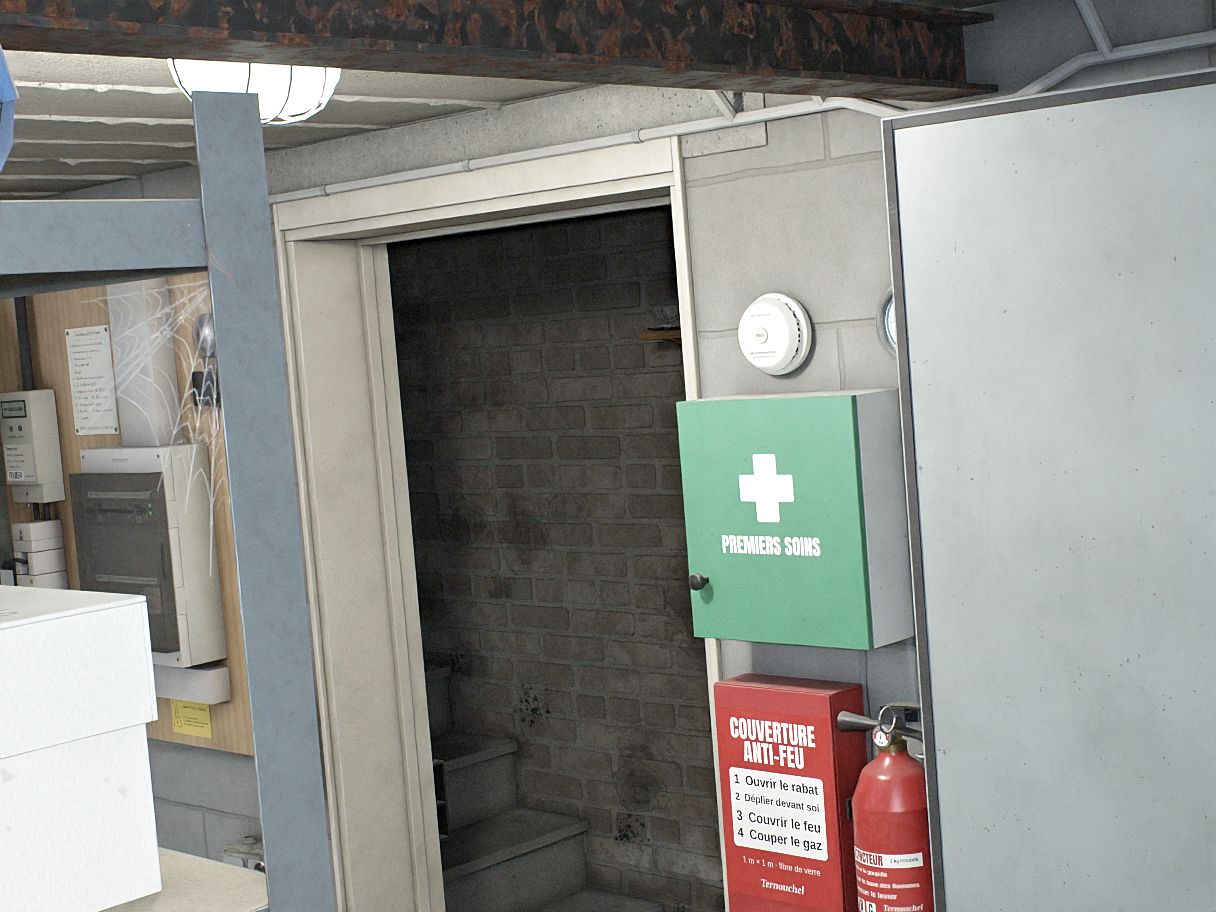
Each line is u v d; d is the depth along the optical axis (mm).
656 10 1737
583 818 4793
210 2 1375
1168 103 1783
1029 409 1907
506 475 4846
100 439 3444
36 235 806
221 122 873
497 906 4565
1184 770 1846
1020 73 2078
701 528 2321
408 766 3169
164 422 3230
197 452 3194
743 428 2257
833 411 2162
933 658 2008
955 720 1999
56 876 886
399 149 2804
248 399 883
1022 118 1877
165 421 3231
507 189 2643
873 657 2306
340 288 3085
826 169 2274
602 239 4525
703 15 1787
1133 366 1833
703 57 1786
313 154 2946
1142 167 1806
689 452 2321
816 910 2319
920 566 2003
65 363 3499
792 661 2395
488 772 4873
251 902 898
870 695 2315
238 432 878
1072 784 1923
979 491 1952
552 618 4786
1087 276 1853
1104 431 1859
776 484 2231
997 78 2099
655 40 1736
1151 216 1806
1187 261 1788
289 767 899
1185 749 1843
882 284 2236
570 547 4717
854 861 2307
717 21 1802
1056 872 1945
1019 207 1890
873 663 2307
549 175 2582
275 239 3044
